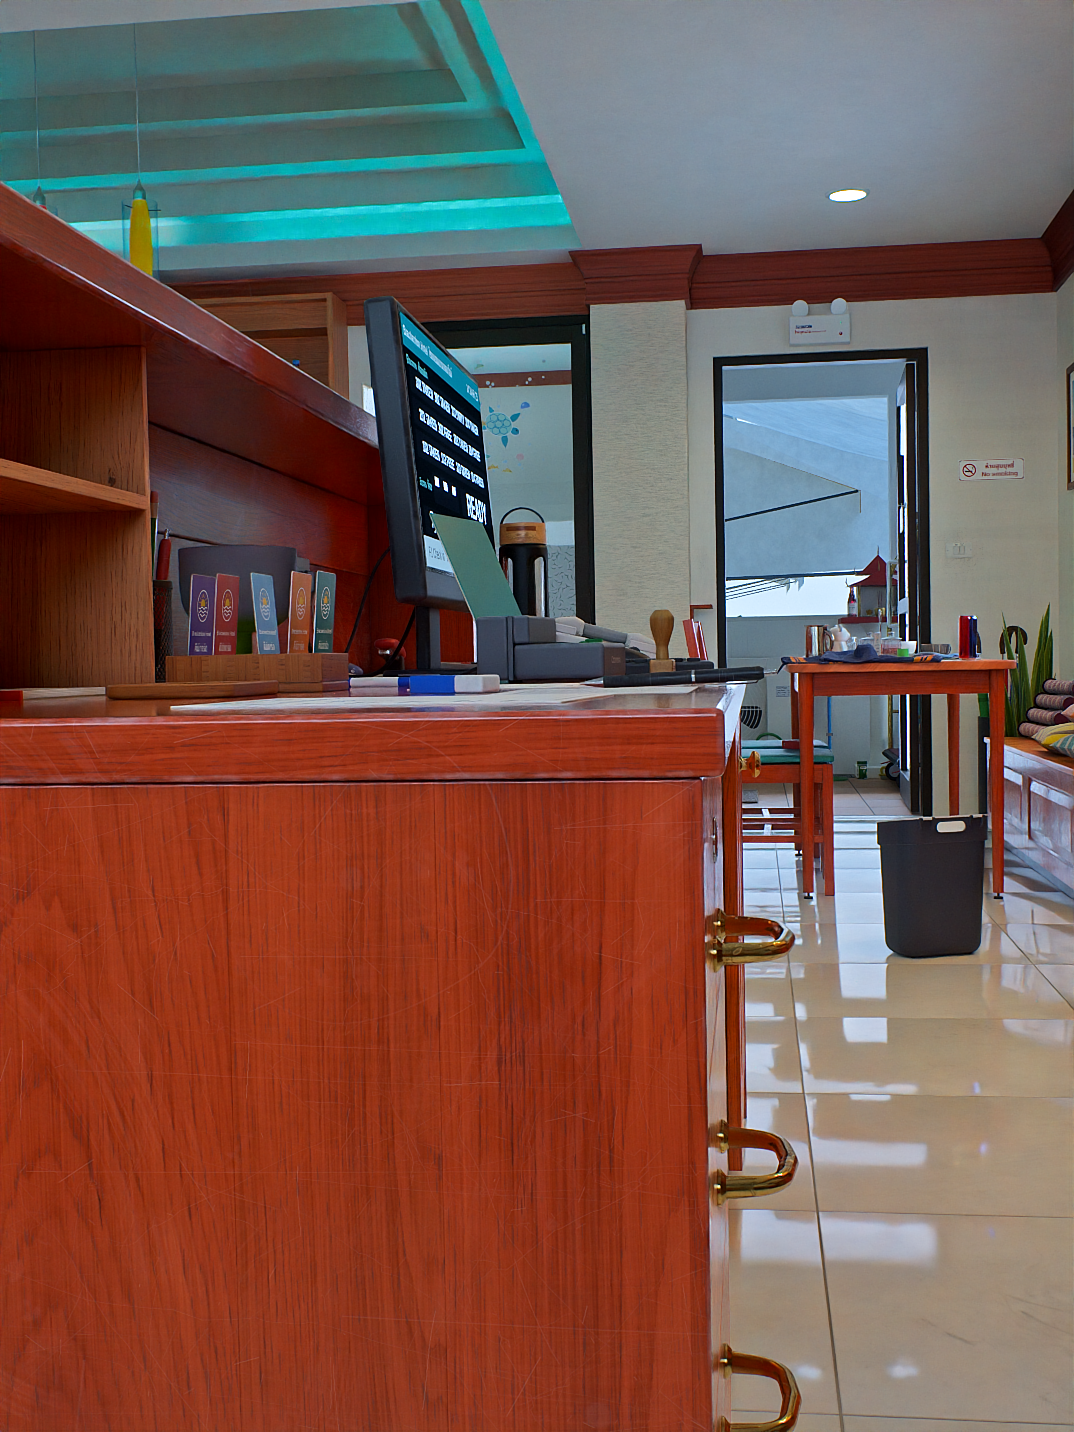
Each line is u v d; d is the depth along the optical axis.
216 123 7.024
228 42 6.481
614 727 0.677
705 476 7.514
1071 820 4.685
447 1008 0.696
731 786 2.063
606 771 0.678
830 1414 1.626
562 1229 0.693
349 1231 0.706
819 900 5.002
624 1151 0.688
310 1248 0.709
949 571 7.385
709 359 7.490
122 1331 0.722
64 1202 0.723
